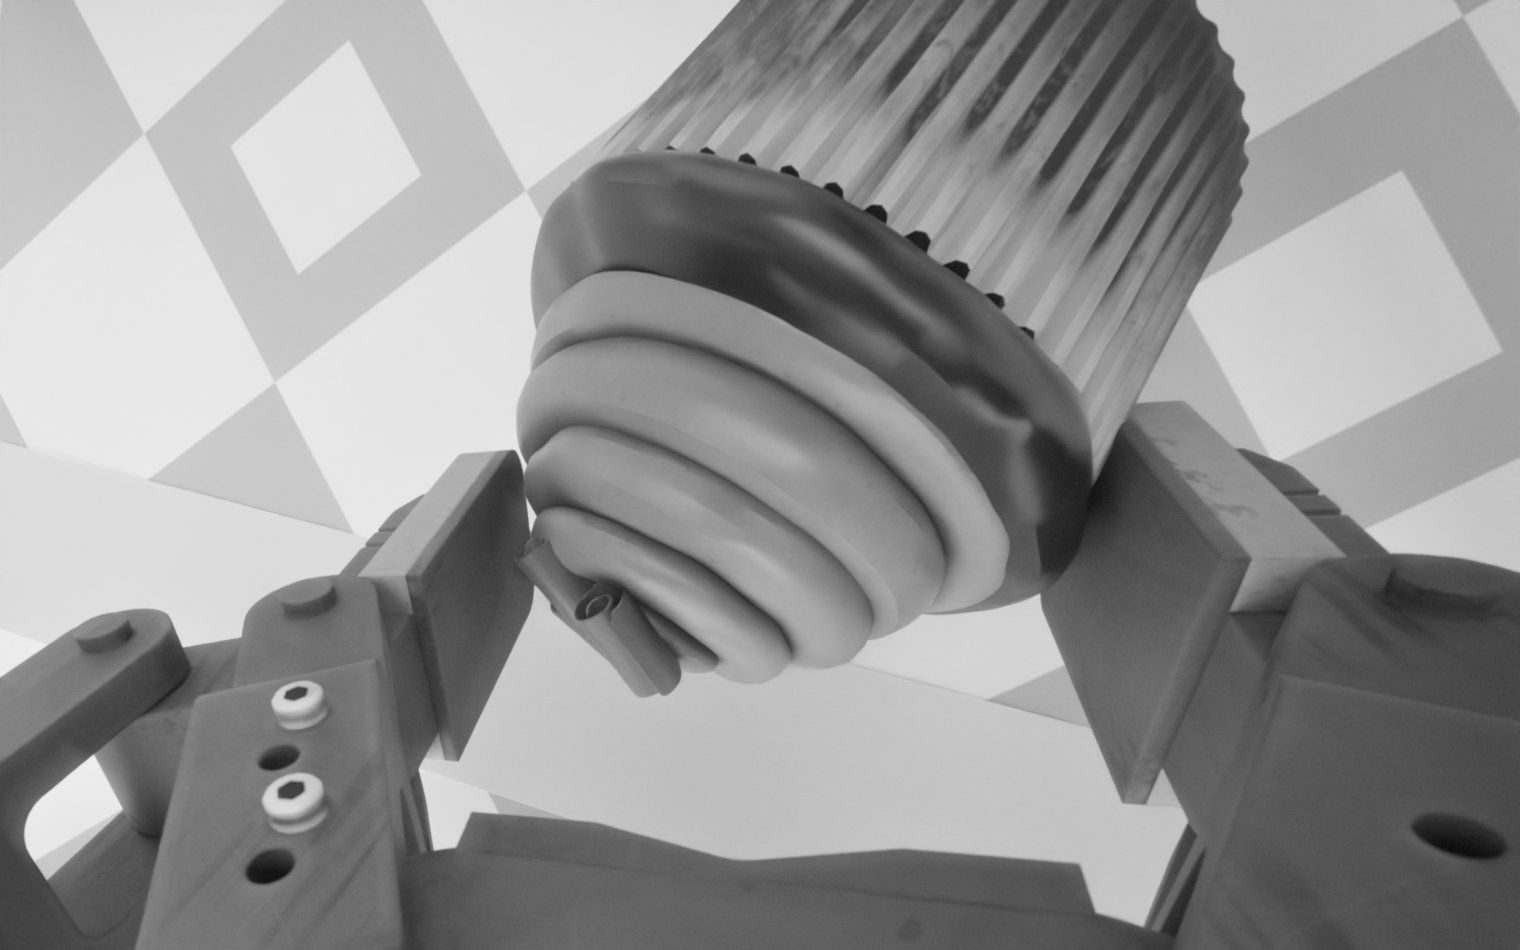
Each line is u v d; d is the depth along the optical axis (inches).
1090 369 2.60
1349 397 4.00
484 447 5.27
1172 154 2.56
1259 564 2.21
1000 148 2.47
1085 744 4.51
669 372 2.84
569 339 3.33
